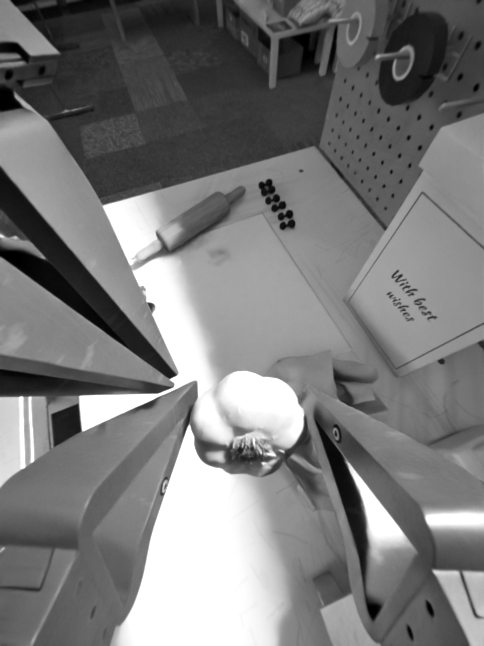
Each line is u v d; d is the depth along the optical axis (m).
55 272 0.083
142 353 0.086
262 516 0.289
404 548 0.075
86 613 0.053
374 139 0.418
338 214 0.475
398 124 0.370
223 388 0.102
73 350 0.058
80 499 0.051
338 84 0.450
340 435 0.084
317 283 0.415
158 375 0.081
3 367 0.051
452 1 0.269
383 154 0.411
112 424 0.078
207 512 0.293
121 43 2.930
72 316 0.059
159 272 0.437
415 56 0.263
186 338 0.384
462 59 0.277
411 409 0.329
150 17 3.211
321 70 2.387
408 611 0.054
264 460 0.104
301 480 0.295
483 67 0.263
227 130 2.133
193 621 0.256
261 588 0.264
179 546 0.281
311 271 0.425
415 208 0.229
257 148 2.015
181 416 0.105
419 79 0.265
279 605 0.258
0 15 0.075
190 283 0.425
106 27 3.141
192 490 0.303
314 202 0.491
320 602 0.258
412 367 0.310
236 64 2.602
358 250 0.439
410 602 0.053
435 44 0.245
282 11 2.155
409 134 0.360
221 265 0.438
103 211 0.072
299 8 2.038
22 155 0.055
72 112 2.307
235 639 0.249
